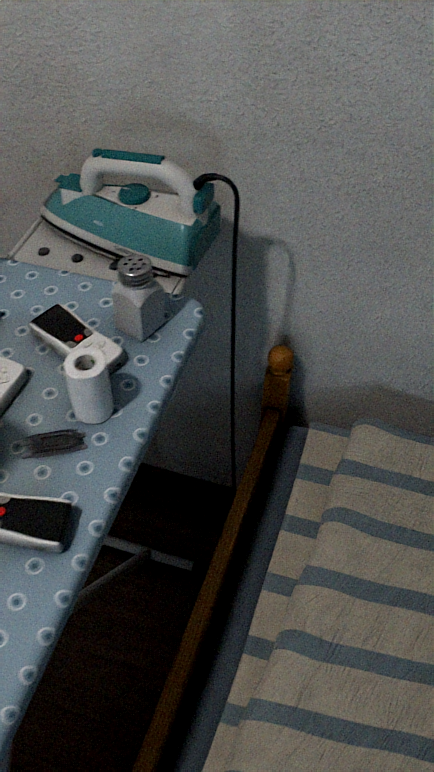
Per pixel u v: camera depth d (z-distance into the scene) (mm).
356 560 991
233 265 943
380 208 978
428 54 788
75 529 648
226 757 850
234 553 1104
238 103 927
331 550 997
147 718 1313
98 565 1559
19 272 910
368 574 975
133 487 1708
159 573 1548
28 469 695
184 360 815
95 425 735
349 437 1230
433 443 1139
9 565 619
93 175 908
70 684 1359
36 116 1044
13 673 547
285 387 1224
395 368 1197
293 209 1029
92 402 709
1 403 735
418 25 765
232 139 973
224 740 867
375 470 1101
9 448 712
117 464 701
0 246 1289
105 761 1246
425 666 873
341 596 948
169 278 935
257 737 809
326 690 855
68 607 603
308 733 814
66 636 1435
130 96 970
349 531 1017
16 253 974
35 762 1237
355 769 779
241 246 1112
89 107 1004
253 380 1339
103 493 677
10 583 607
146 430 735
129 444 719
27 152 1103
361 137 906
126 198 907
